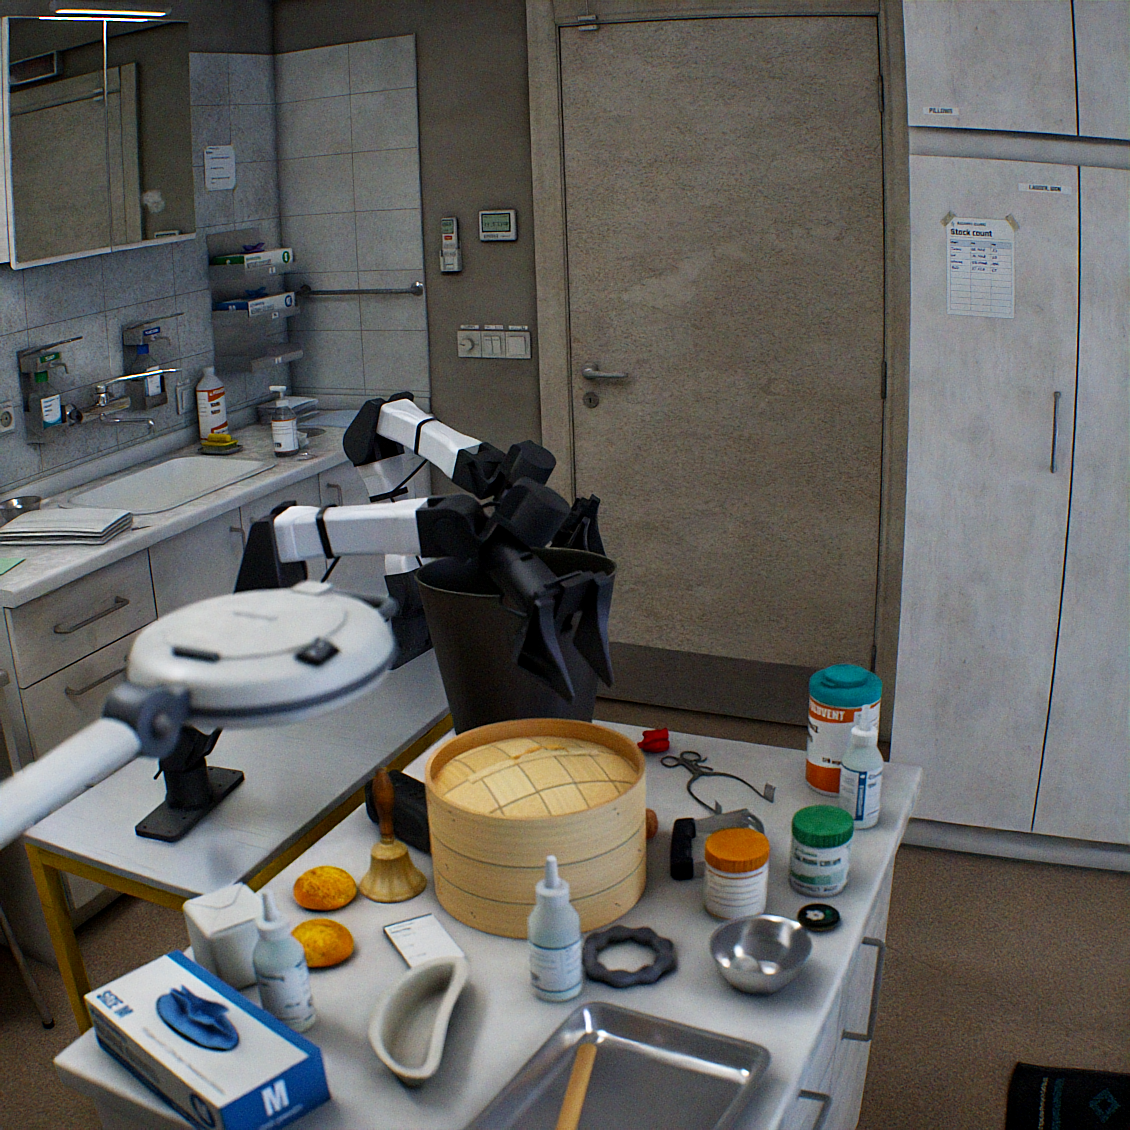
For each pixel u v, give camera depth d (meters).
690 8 3.119
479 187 3.558
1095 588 2.555
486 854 1.344
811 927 1.347
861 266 3.175
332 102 3.654
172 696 0.810
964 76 2.335
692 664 3.748
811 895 1.419
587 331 3.559
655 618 3.753
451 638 1.628
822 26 3.001
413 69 3.510
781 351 3.342
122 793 1.695
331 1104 1.099
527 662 1.414
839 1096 1.626
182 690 0.827
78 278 3.080
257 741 1.856
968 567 2.668
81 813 1.636
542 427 3.693
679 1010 1.232
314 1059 1.081
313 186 3.774
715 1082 1.117
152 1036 1.089
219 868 1.506
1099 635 2.581
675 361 3.478
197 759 1.595
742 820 1.552
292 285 3.918
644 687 3.840
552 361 3.620
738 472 3.503
